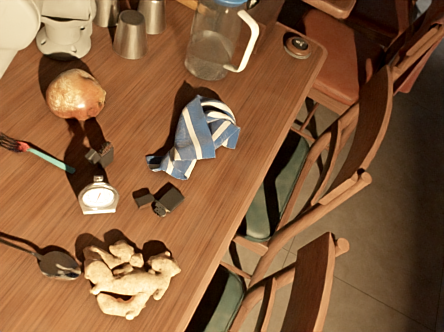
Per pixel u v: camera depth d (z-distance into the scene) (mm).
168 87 869
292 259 1545
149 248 666
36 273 605
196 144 778
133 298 595
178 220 705
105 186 638
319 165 1832
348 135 1551
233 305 932
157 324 605
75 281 612
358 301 1513
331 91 1433
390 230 1725
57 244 635
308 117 1724
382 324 1485
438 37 1161
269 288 829
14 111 749
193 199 734
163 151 776
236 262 1487
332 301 1489
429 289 1611
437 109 2252
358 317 1479
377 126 875
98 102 764
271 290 821
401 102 2213
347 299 1507
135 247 661
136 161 750
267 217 1081
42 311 579
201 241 693
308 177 1780
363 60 1554
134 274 603
